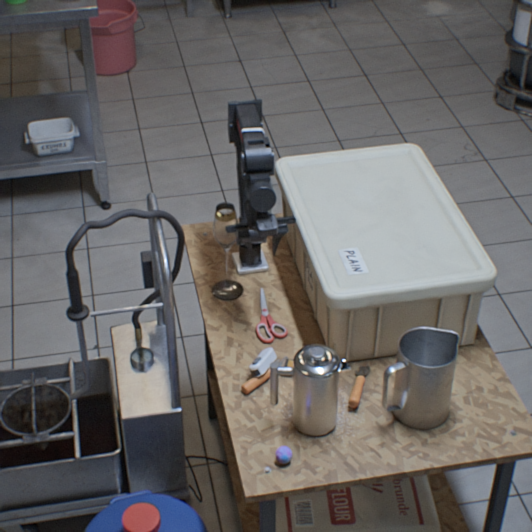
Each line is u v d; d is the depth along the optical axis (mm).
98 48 5100
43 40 5548
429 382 2155
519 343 3532
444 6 5801
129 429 2677
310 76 5150
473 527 2916
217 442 3195
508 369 3430
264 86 5074
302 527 2549
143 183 4390
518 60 4694
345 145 4608
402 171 2680
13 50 5456
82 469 2734
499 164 4455
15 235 4102
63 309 3727
